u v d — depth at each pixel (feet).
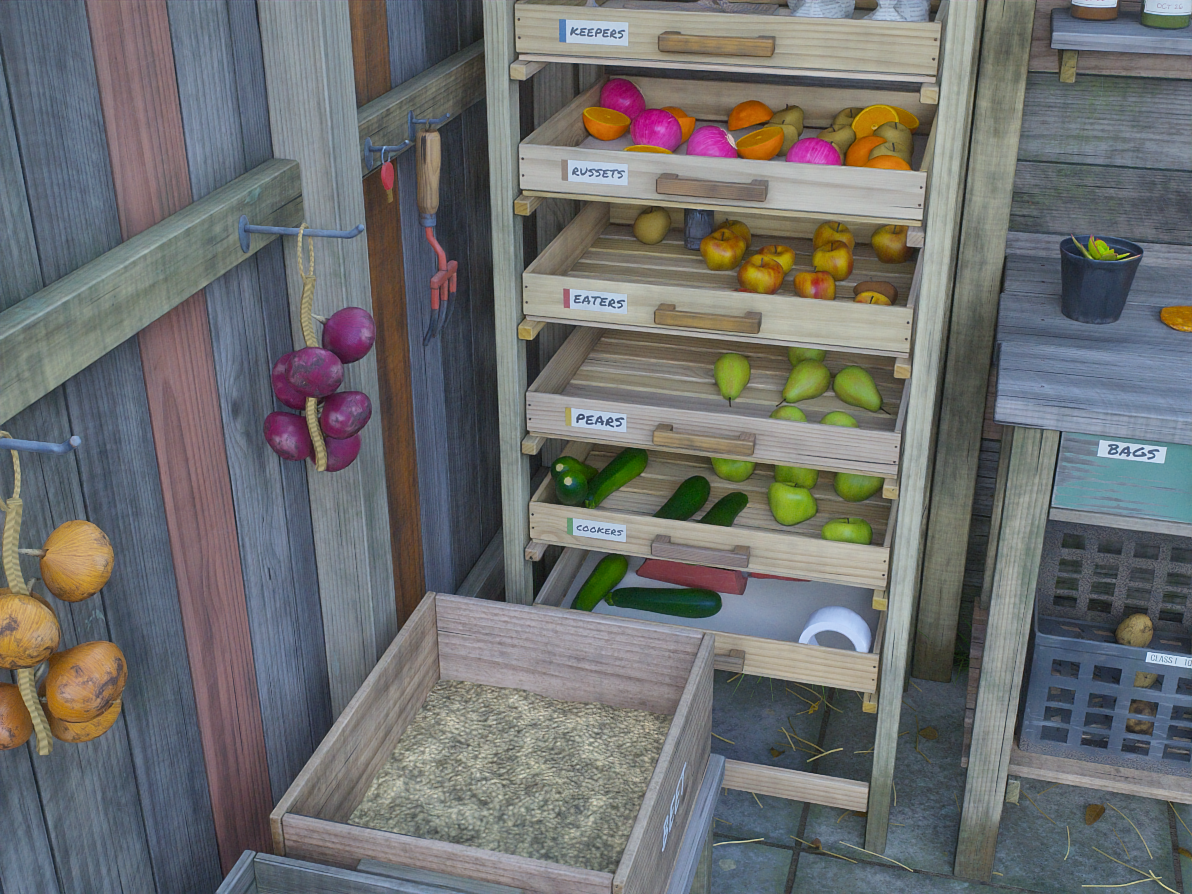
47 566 3.657
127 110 4.414
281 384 5.108
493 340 8.049
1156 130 7.634
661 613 8.014
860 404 7.494
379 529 6.092
